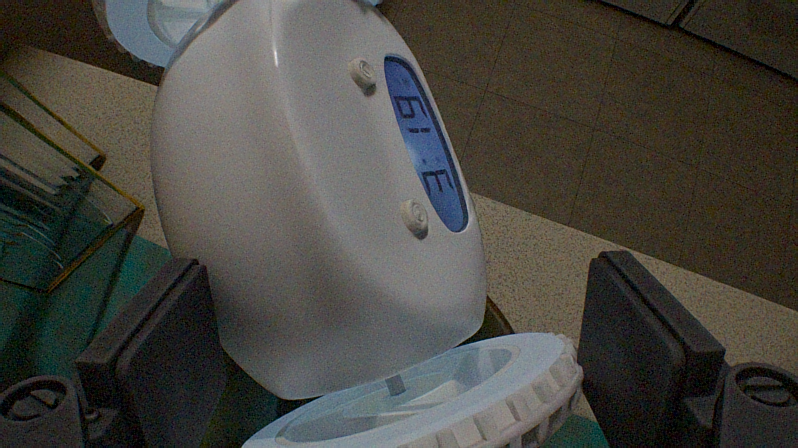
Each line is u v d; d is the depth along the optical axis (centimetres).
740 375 6.9
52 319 34.2
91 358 6.9
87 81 39.1
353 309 9.7
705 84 142.1
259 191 9.6
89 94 38.8
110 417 6.9
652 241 130.0
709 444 6.6
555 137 136.9
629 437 8.5
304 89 9.9
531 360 10.9
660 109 139.6
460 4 147.2
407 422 9.6
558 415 9.8
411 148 12.7
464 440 8.8
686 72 142.9
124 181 37.0
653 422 7.7
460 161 134.8
